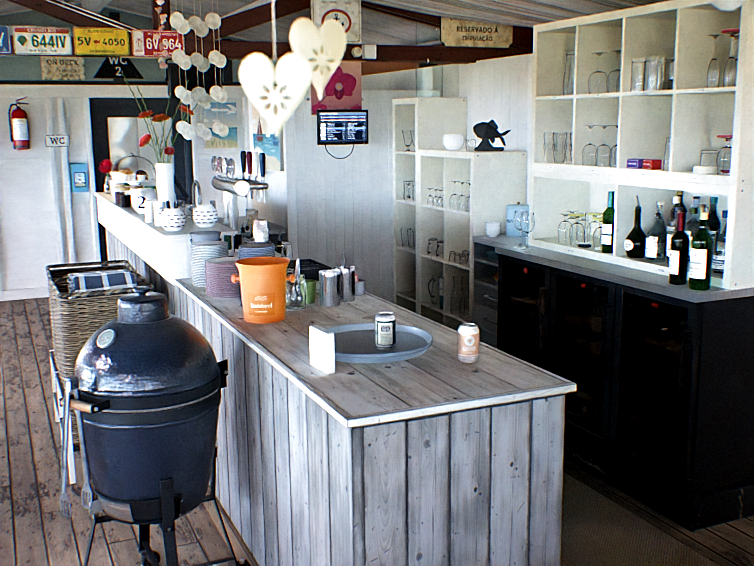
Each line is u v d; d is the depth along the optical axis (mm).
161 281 4643
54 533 3744
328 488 2423
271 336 3043
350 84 6131
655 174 3883
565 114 4770
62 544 3645
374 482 2273
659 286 3662
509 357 2742
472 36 5895
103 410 2775
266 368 2905
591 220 4938
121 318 2885
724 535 3661
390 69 8420
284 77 1246
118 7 8705
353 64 6115
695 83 3766
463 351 2673
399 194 6421
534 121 4703
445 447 2346
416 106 5969
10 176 8576
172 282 4221
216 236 4072
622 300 3915
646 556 3481
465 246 5841
